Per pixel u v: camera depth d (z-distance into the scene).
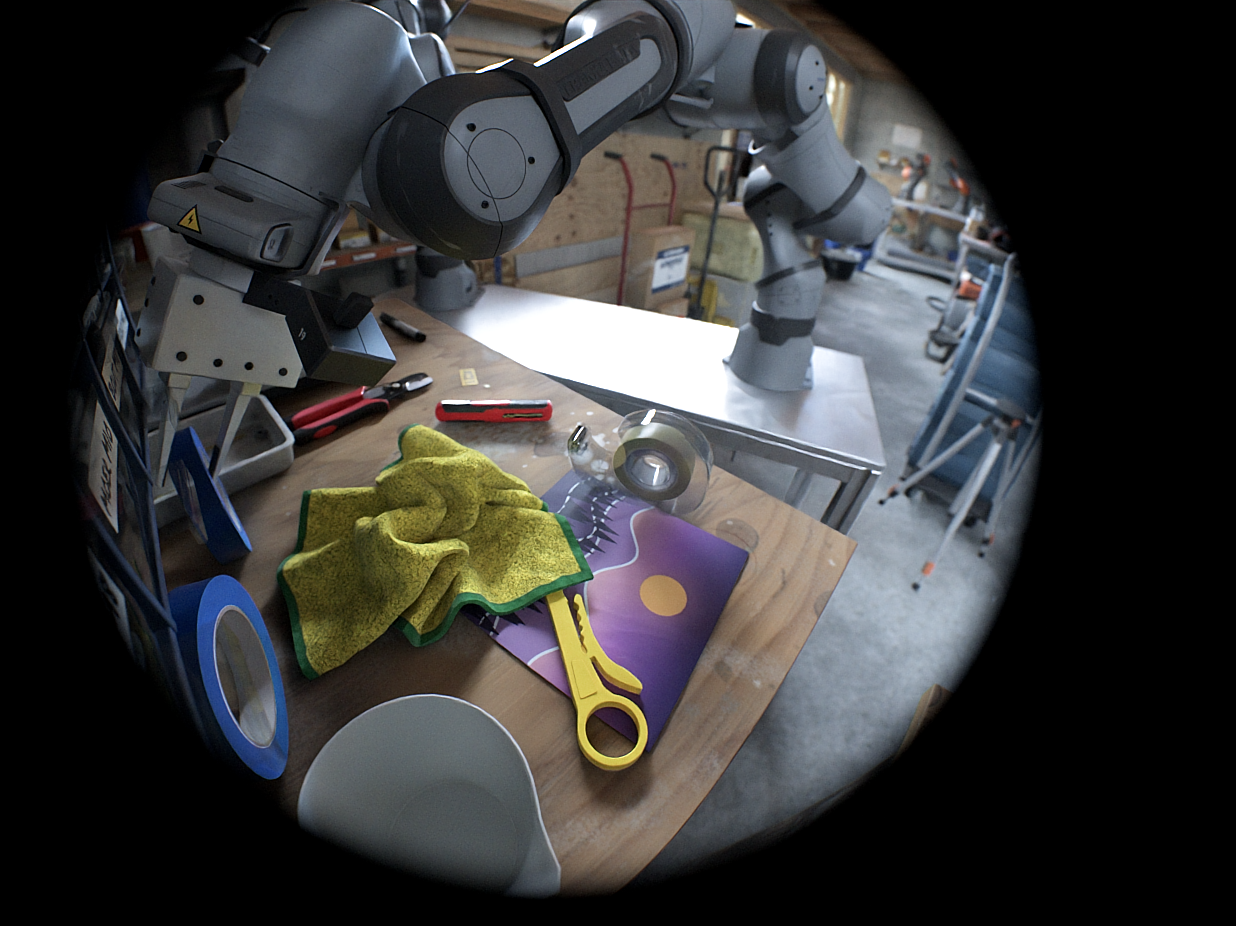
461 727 0.186
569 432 0.514
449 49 1.380
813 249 4.499
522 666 0.281
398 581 0.283
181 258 0.776
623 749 0.237
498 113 0.208
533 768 0.228
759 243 2.487
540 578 0.324
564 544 0.350
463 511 0.347
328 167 0.247
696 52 0.339
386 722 0.175
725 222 2.581
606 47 0.245
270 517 0.386
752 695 0.262
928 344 2.809
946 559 1.345
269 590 0.320
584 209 2.526
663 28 0.274
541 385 0.611
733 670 0.278
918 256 5.103
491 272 2.189
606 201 2.628
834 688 1.010
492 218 0.227
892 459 1.838
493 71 0.217
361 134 0.252
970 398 1.338
